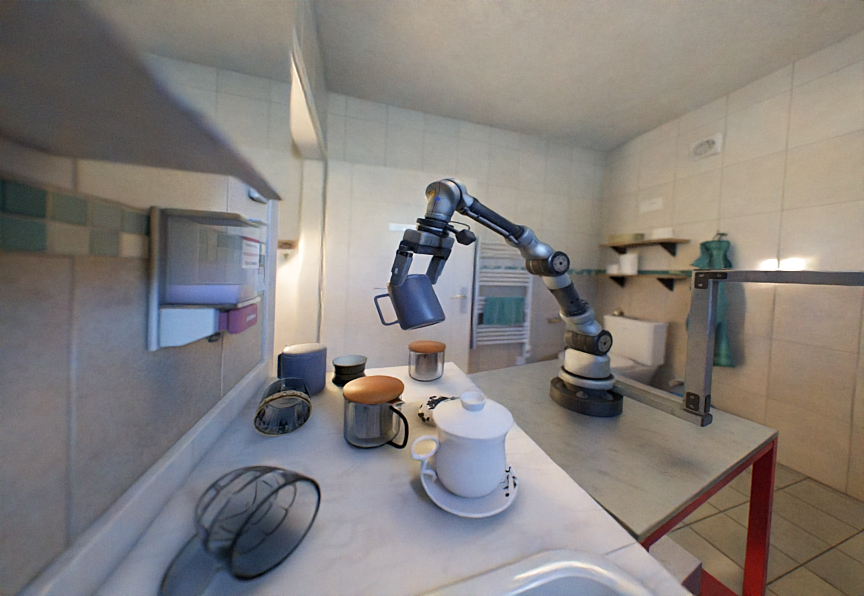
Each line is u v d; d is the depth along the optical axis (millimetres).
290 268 1664
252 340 582
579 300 647
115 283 244
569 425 596
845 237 1191
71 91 117
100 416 235
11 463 174
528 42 1282
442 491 317
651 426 601
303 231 1602
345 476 347
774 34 1203
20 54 96
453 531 278
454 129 1944
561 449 514
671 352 1823
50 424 196
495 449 303
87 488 226
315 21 1139
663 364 1867
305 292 1618
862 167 1158
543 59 1381
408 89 1640
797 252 1319
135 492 261
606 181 2359
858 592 795
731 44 1261
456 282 1847
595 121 1924
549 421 610
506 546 264
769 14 1113
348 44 1323
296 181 1655
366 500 312
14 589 178
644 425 605
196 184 358
